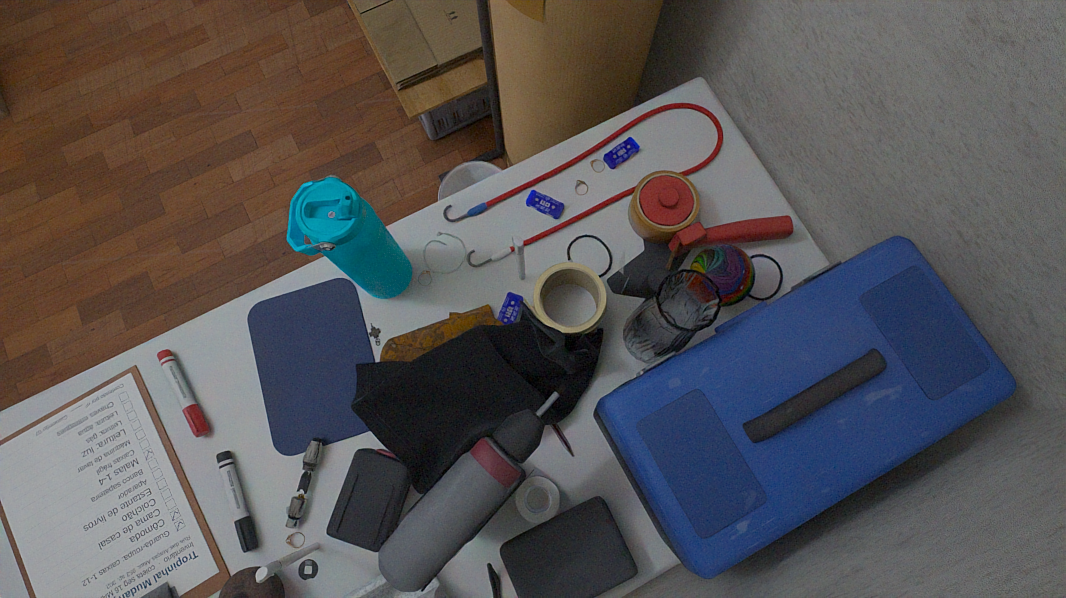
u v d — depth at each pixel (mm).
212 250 1594
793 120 810
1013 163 550
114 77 1728
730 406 575
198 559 710
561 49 806
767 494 555
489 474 520
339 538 673
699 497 553
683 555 566
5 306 1562
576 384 747
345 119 1686
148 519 721
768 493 555
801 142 816
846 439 566
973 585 413
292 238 599
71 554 713
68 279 1578
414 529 509
